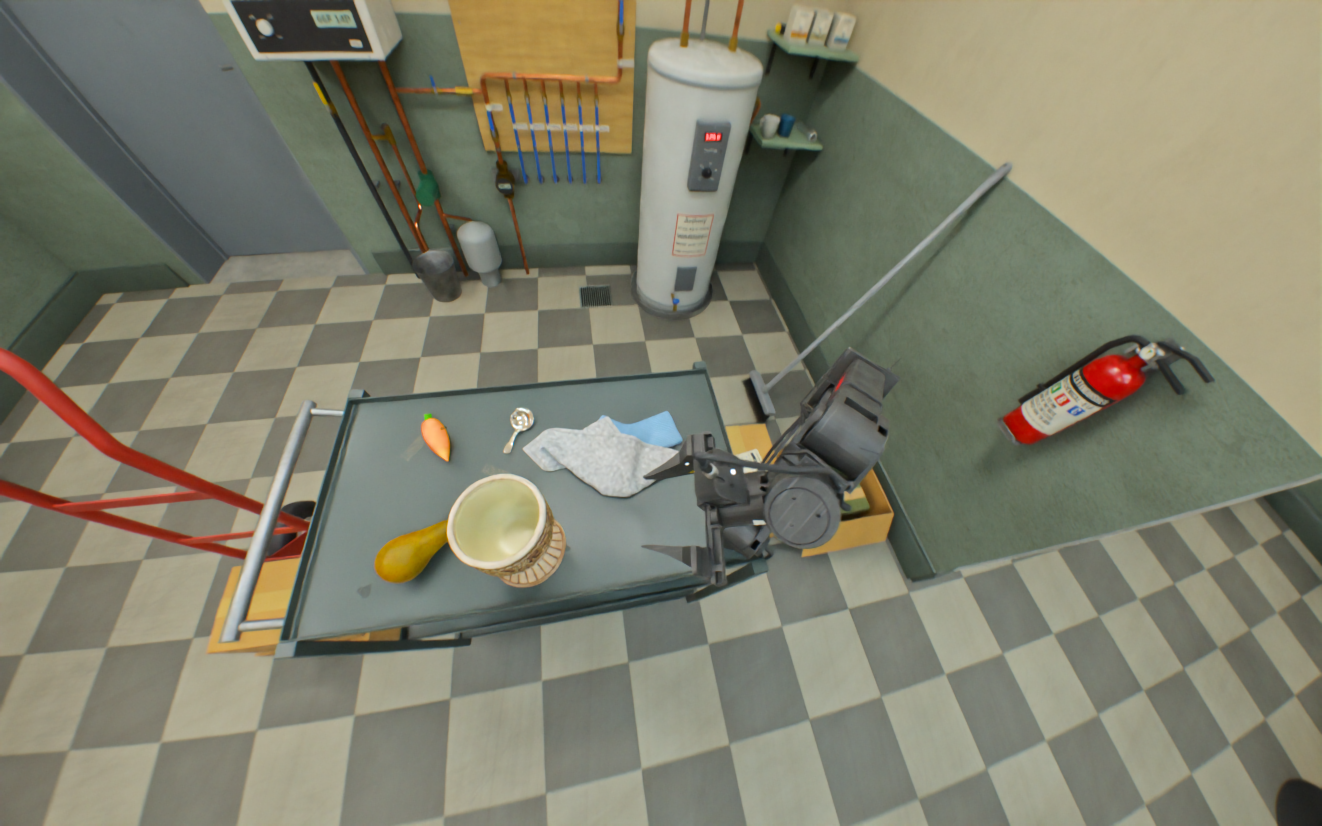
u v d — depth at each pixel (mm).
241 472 1465
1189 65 650
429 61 1442
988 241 1106
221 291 1980
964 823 1110
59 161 1376
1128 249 793
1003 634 1452
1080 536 939
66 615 1111
